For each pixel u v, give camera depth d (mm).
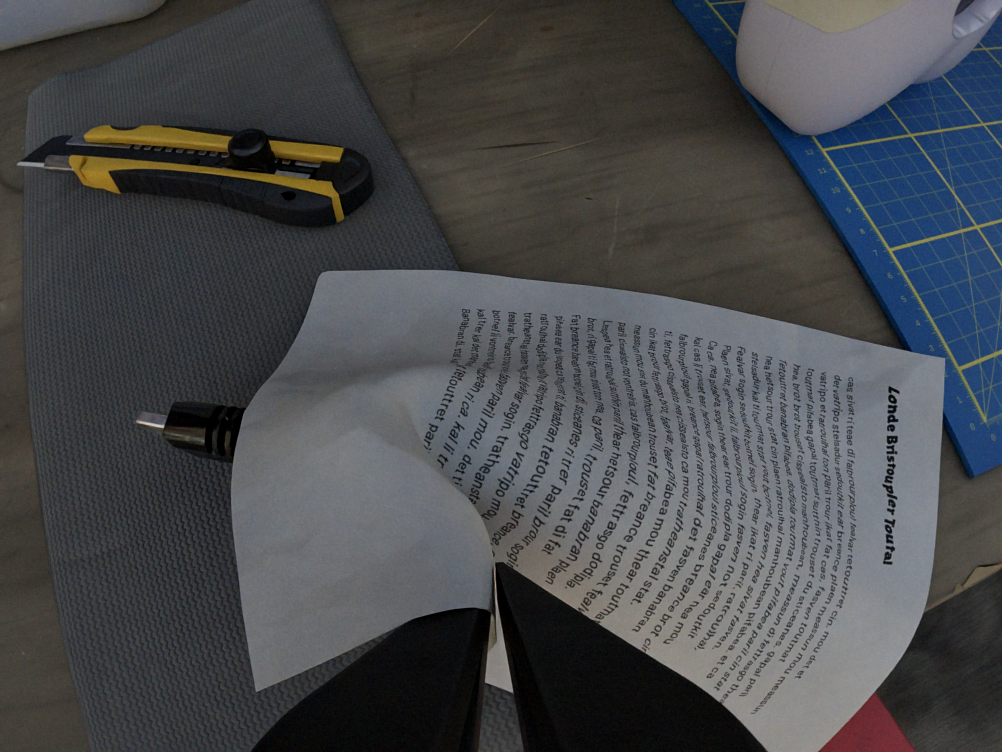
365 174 210
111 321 204
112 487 179
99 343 200
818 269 207
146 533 173
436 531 109
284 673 88
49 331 203
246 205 211
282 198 204
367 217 216
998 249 207
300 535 112
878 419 183
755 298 203
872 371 189
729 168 227
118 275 212
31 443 187
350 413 125
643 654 77
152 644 159
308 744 59
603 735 60
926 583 161
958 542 166
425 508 113
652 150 231
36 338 203
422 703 68
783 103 210
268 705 153
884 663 158
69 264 215
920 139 231
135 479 180
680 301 201
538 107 242
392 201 219
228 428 146
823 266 208
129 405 190
